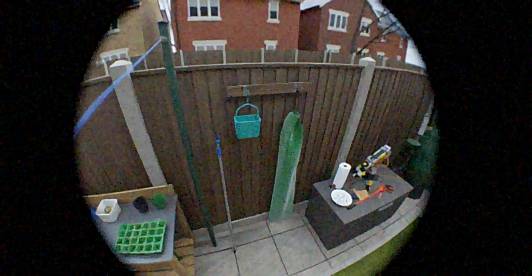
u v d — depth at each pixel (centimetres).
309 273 144.3
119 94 85.1
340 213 142.0
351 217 137.6
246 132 109.6
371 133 182.2
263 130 132.1
